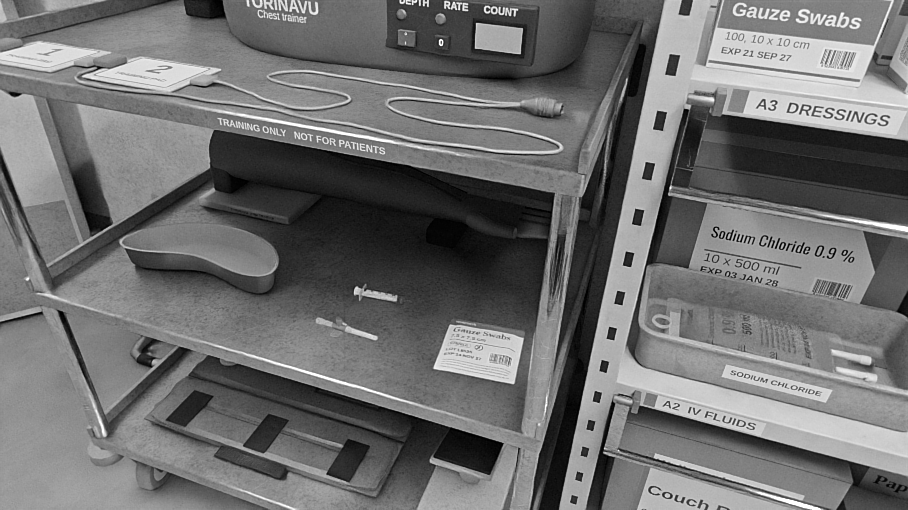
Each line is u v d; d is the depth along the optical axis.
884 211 0.728
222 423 1.020
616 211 1.102
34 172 1.377
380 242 0.995
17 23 0.757
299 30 0.703
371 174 0.974
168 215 1.041
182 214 1.046
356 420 1.038
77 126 1.444
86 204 1.576
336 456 0.974
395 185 0.966
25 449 1.204
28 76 0.648
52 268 0.875
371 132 0.553
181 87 0.632
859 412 0.673
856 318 0.772
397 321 0.829
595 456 0.794
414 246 0.989
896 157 0.807
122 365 1.406
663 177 0.578
